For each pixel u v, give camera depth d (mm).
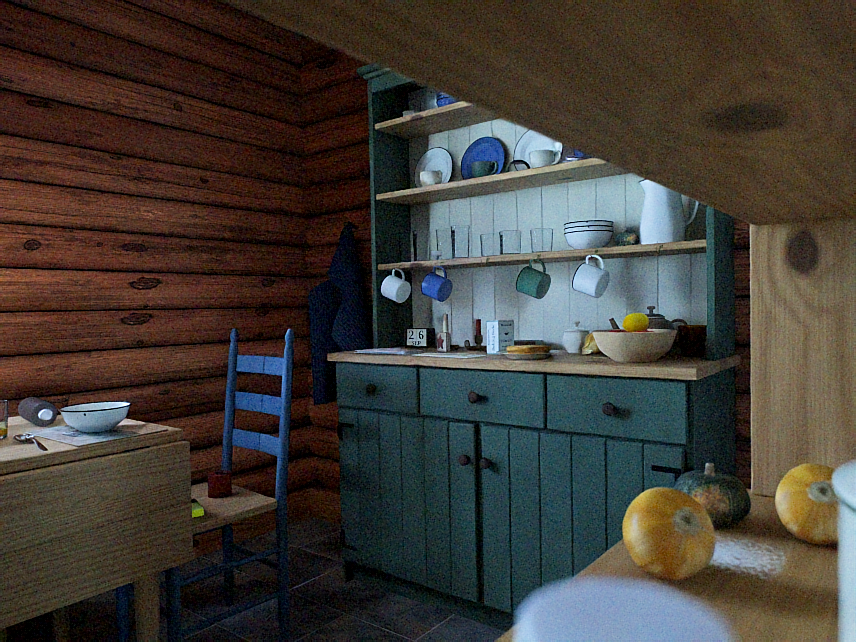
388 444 2225
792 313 704
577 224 2040
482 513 2017
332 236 3072
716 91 256
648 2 179
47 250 2245
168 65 2610
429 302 2661
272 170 3026
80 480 1377
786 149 358
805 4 182
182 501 1567
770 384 720
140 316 2528
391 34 197
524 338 2389
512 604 1941
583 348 2071
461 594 2053
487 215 2470
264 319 2995
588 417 1763
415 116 2400
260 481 2974
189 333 2691
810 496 566
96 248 2378
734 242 1981
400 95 2657
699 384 1641
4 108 2142
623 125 303
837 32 202
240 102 2897
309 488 3204
